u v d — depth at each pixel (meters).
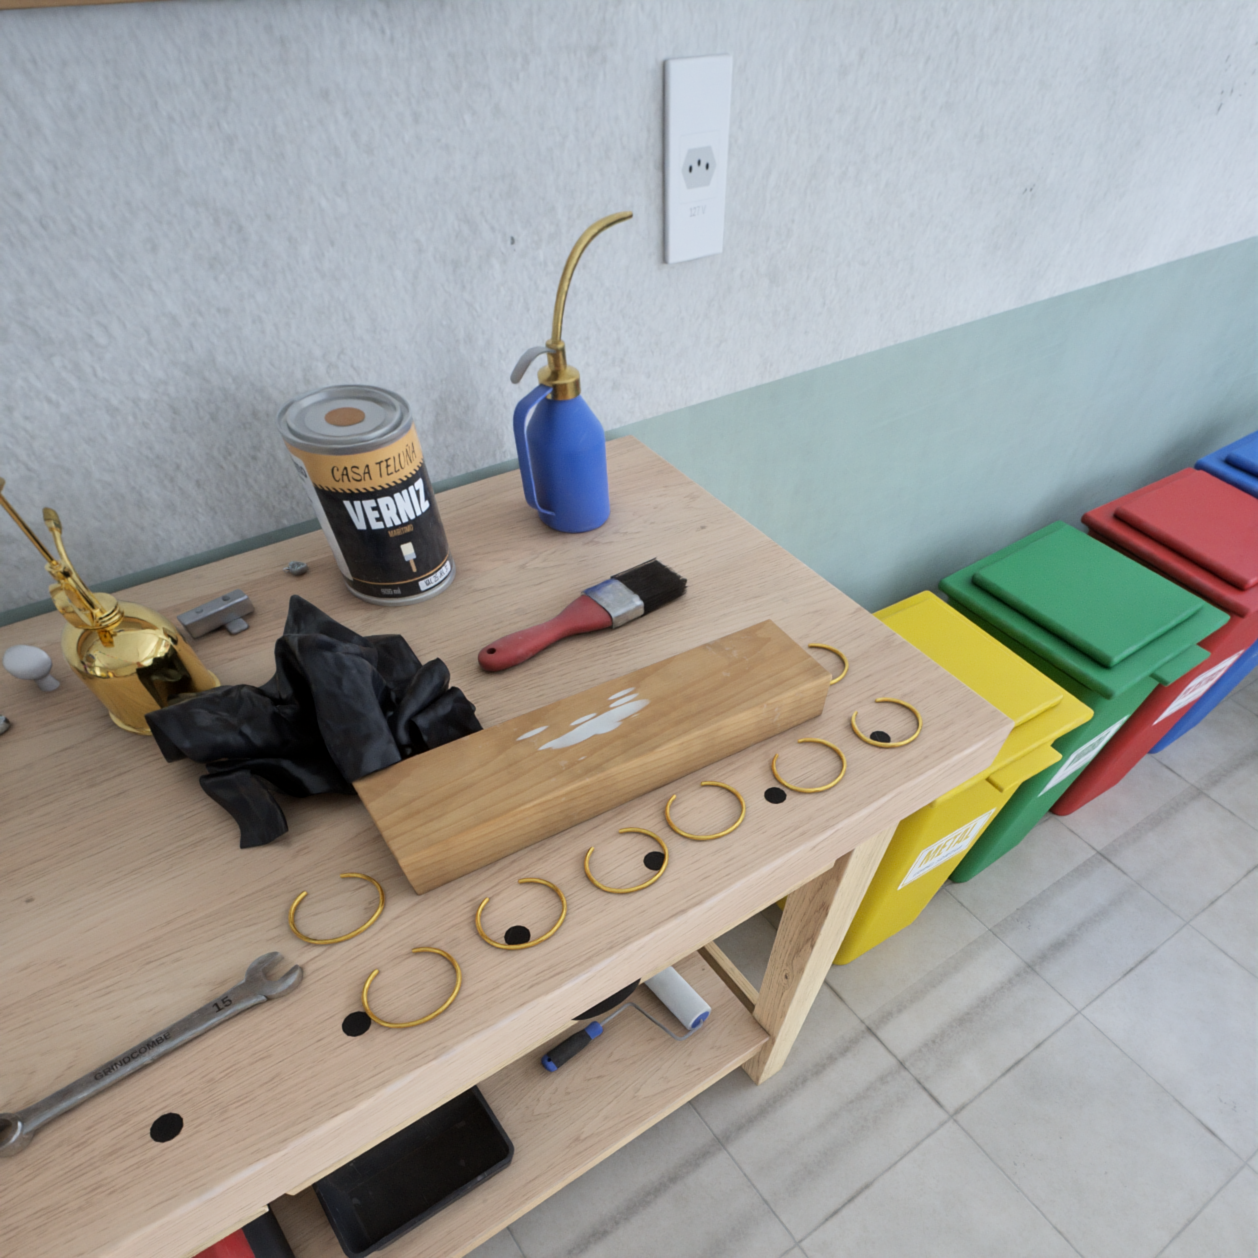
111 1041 0.386
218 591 0.584
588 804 0.463
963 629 1.060
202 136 0.446
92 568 0.573
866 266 0.779
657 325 0.694
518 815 0.433
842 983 1.464
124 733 0.500
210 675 0.520
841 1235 1.217
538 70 0.513
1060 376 1.112
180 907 0.431
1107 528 1.255
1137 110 0.836
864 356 0.865
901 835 1.034
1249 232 1.124
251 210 0.481
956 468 1.128
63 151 0.420
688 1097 1.137
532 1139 1.030
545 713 0.472
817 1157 1.282
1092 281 1.000
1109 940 1.543
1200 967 1.518
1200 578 1.183
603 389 0.709
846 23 0.602
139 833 0.457
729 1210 1.229
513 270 0.592
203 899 0.434
